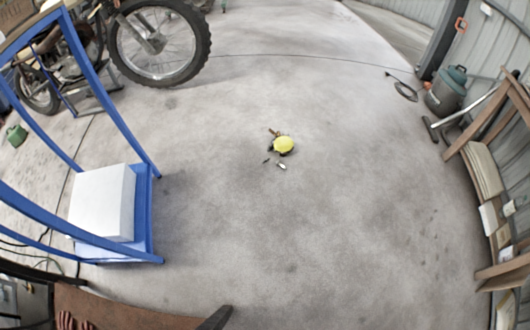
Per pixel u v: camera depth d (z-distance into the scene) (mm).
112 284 652
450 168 958
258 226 822
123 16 727
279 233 805
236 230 813
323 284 686
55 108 1186
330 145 1040
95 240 355
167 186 916
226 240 790
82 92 1409
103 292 624
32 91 945
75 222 552
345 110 1189
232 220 836
